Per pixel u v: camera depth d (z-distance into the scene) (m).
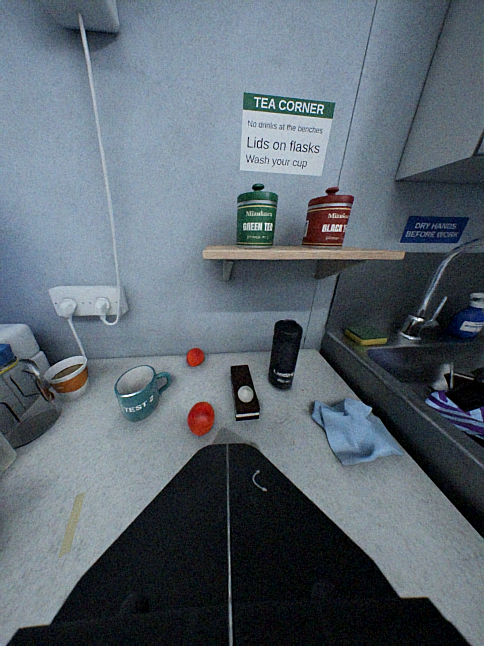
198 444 0.306
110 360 0.508
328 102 0.345
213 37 0.301
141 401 0.325
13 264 0.406
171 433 0.322
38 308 0.450
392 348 0.474
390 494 0.249
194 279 0.458
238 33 0.301
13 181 0.349
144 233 0.406
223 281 0.467
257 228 0.298
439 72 0.325
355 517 0.228
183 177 0.372
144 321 0.490
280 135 0.358
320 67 0.327
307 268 0.474
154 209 0.390
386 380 0.359
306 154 0.374
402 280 0.506
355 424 0.326
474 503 0.233
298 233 0.437
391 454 0.290
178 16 0.288
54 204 0.370
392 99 0.354
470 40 0.285
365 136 0.374
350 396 0.402
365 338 0.466
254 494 0.055
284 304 0.510
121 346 0.514
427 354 0.491
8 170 0.342
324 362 0.511
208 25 0.295
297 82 0.332
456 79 0.302
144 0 0.279
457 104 0.301
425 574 0.190
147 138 0.343
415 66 0.338
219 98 0.330
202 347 0.541
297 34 0.308
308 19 0.303
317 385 0.431
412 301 0.537
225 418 0.350
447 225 0.461
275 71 0.323
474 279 0.527
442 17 0.316
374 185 0.411
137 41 0.295
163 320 0.494
